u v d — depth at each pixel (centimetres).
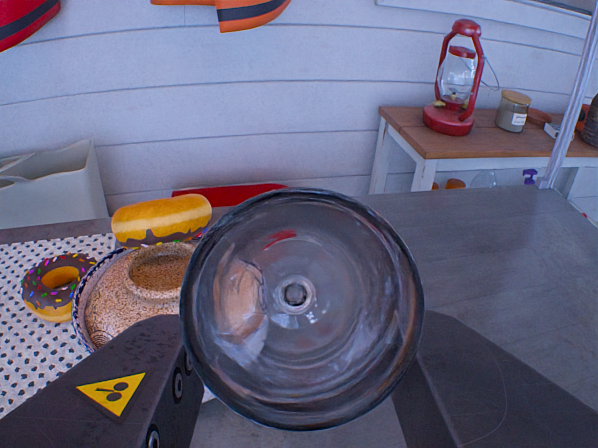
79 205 87.4
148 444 7.1
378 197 72.7
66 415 7.4
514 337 49.7
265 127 112.2
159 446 7.7
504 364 9.0
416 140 98.0
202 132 108.7
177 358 9.6
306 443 38.2
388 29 104.0
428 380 8.6
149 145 106.9
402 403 10.6
